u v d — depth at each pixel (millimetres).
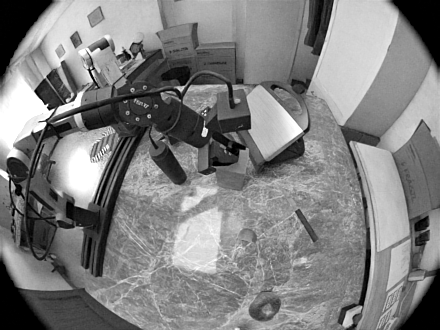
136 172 485
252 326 229
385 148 654
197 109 628
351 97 621
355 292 212
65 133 108
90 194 1244
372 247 279
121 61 1334
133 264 328
